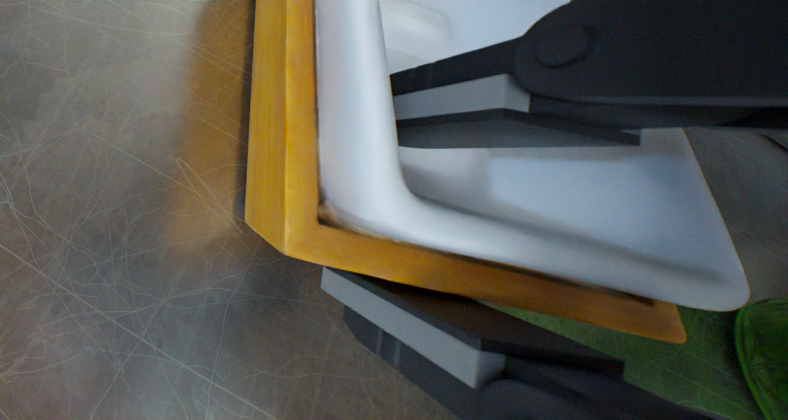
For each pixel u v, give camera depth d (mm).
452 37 113
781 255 152
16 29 102
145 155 98
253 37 123
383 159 54
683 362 118
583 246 58
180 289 88
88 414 74
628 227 75
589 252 57
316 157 68
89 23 109
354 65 63
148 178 96
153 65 109
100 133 97
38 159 91
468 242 53
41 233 85
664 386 113
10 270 80
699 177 72
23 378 74
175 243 91
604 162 81
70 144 94
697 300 61
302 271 97
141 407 77
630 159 78
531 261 55
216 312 88
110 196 92
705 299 61
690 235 70
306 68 75
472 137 63
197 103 108
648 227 73
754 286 141
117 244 88
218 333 86
